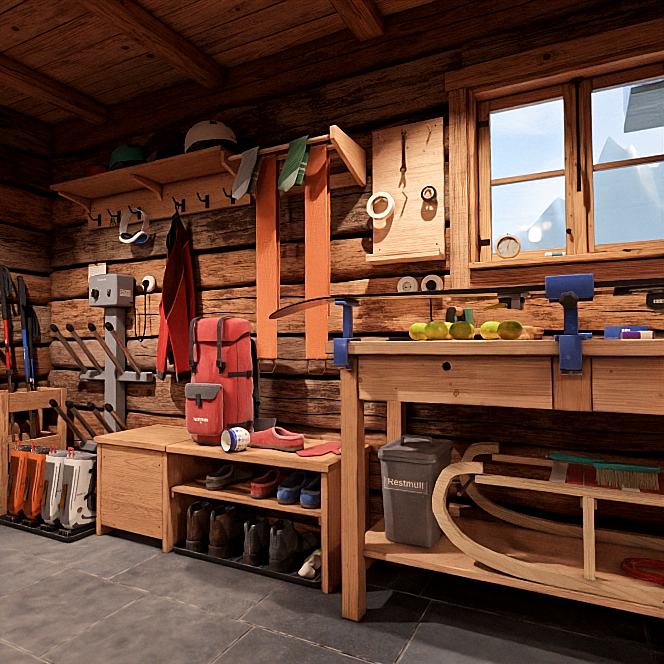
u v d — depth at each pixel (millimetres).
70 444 2968
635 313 1655
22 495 2432
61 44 2275
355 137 2146
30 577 1865
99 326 2864
